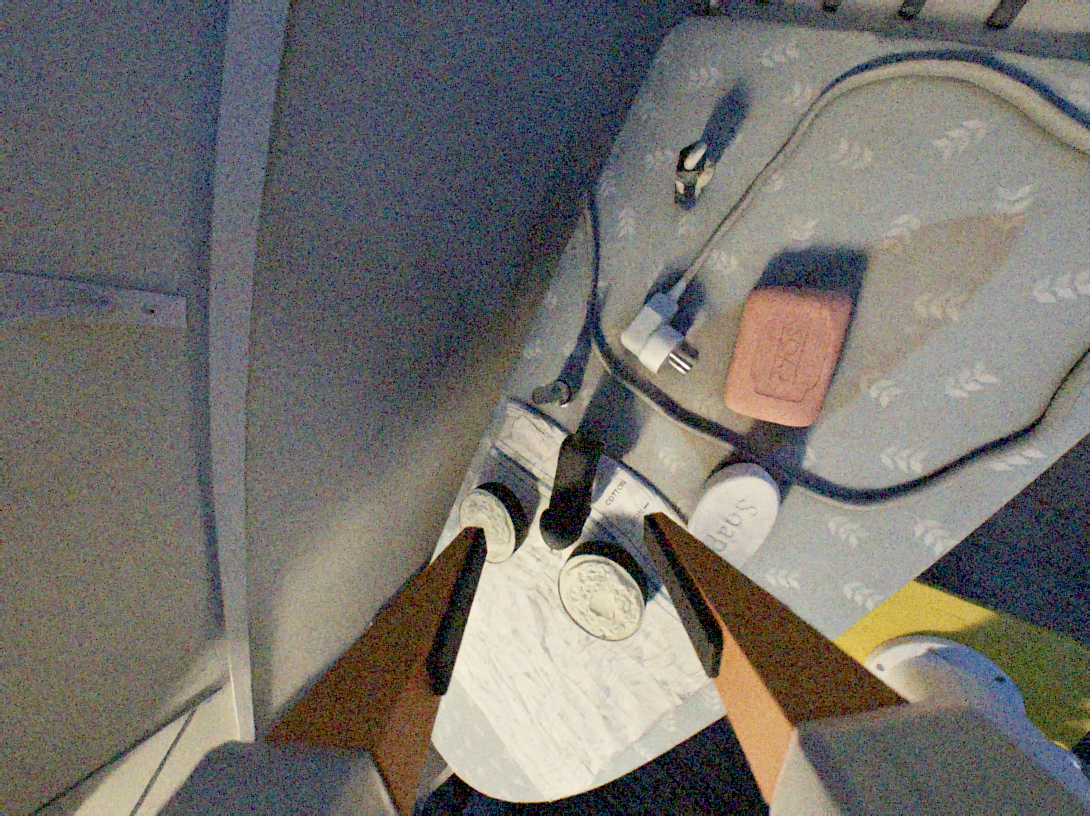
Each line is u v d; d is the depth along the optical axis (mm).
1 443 120
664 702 246
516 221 355
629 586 229
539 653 317
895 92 142
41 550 149
